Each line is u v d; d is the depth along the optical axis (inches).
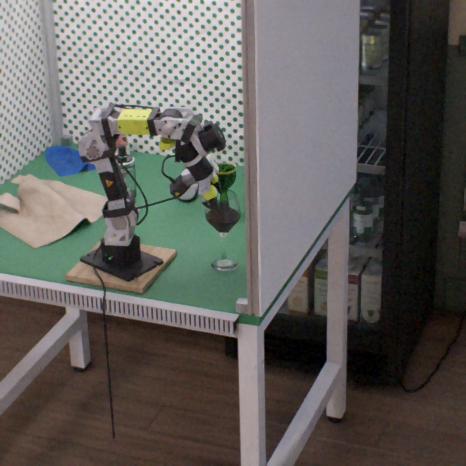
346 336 155.80
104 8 148.98
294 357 168.60
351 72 138.35
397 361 163.51
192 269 128.94
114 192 124.49
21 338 179.36
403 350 166.07
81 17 150.59
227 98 148.31
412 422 159.60
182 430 159.12
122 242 126.52
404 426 158.89
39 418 162.06
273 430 158.72
